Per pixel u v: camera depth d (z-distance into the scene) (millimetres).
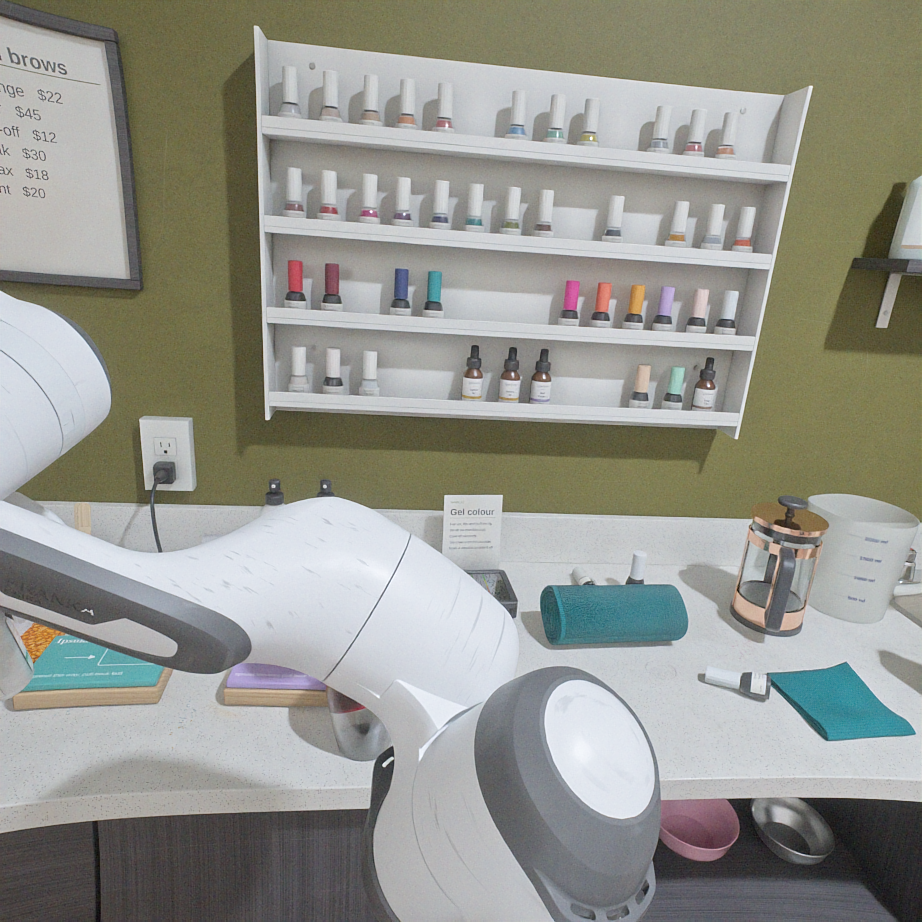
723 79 985
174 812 666
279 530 387
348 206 978
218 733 737
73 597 334
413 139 905
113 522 1079
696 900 895
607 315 1029
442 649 395
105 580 334
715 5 954
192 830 700
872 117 1025
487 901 325
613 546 1191
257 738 734
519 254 1026
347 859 735
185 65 909
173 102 921
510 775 309
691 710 833
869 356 1150
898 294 1119
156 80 911
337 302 982
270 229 922
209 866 718
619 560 1201
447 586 412
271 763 702
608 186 1008
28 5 879
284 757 711
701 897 899
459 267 1022
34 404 374
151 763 690
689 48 967
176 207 962
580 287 1052
